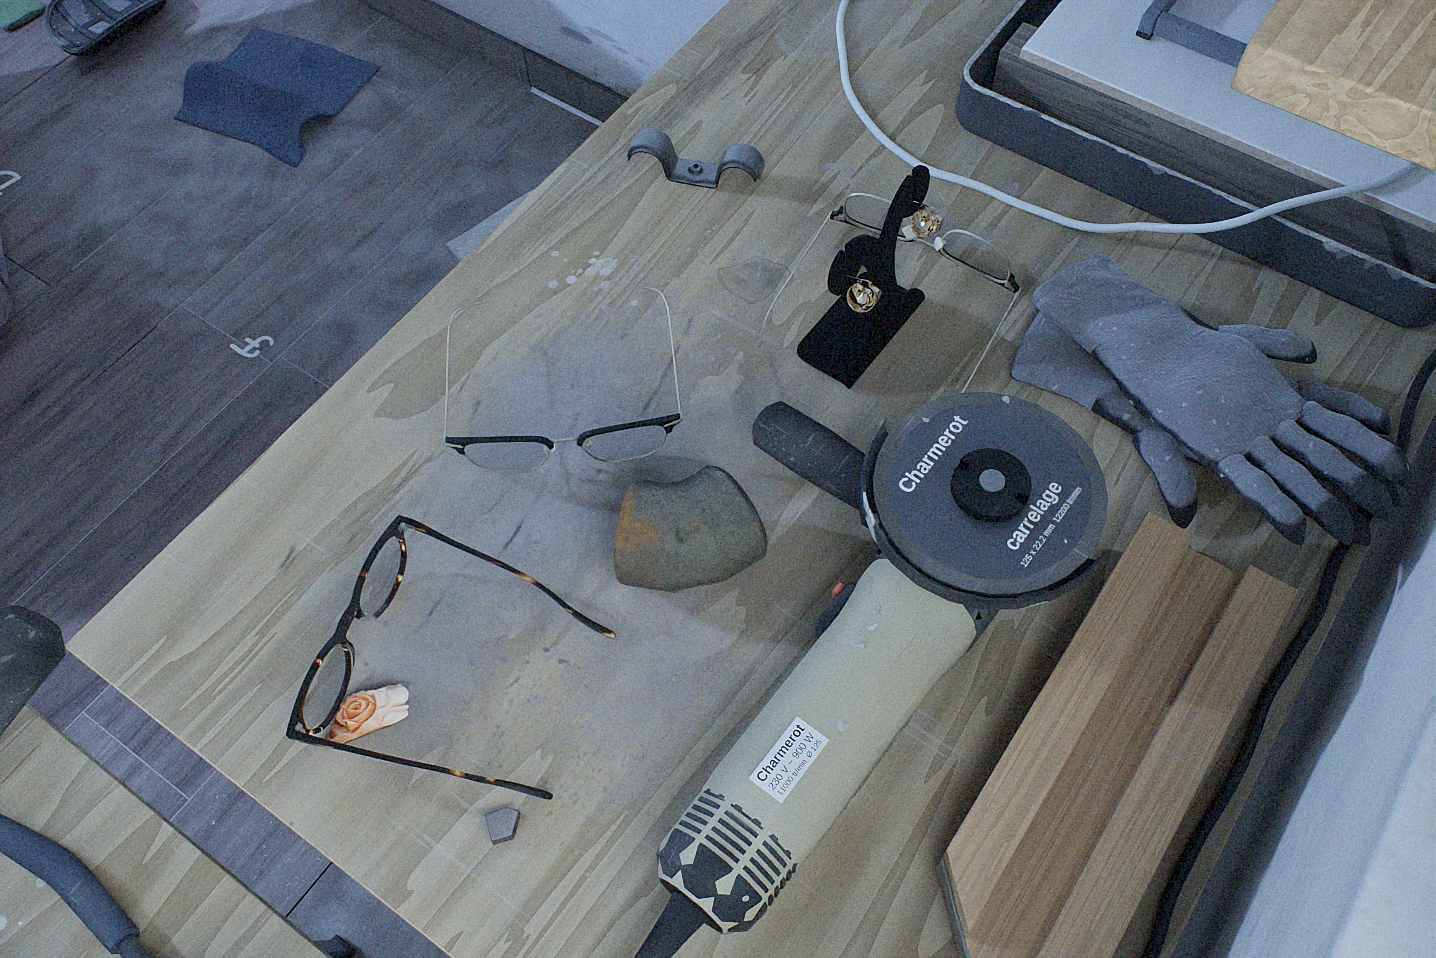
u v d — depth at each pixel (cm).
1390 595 71.4
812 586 72.6
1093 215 87.0
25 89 220.3
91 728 159.0
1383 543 82.4
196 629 71.9
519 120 214.1
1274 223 80.9
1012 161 89.8
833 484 71.5
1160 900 63.2
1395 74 35.4
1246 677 65.7
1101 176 86.6
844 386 79.9
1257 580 68.6
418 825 65.8
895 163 89.9
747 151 86.8
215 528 75.4
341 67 221.2
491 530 74.9
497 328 82.8
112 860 74.4
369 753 64.4
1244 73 37.0
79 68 222.9
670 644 70.8
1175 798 62.4
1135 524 74.3
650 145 87.3
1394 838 44.2
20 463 179.9
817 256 85.5
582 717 68.8
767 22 98.0
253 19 228.9
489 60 219.4
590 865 64.6
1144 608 67.8
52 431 182.6
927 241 86.1
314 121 214.9
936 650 64.6
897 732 64.2
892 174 89.4
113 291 196.1
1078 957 58.7
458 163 209.1
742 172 89.7
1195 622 68.9
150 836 75.1
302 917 146.5
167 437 181.7
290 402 184.5
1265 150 82.1
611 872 64.4
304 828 65.9
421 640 71.3
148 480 178.0
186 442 181.2
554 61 209.5
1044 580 63.1
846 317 82.2
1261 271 84.1
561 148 210.5
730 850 58.9
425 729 68.6
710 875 58.2
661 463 77.2
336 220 203.0
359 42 225.1
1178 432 71.6
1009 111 87.2
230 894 73.3
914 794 66.2
